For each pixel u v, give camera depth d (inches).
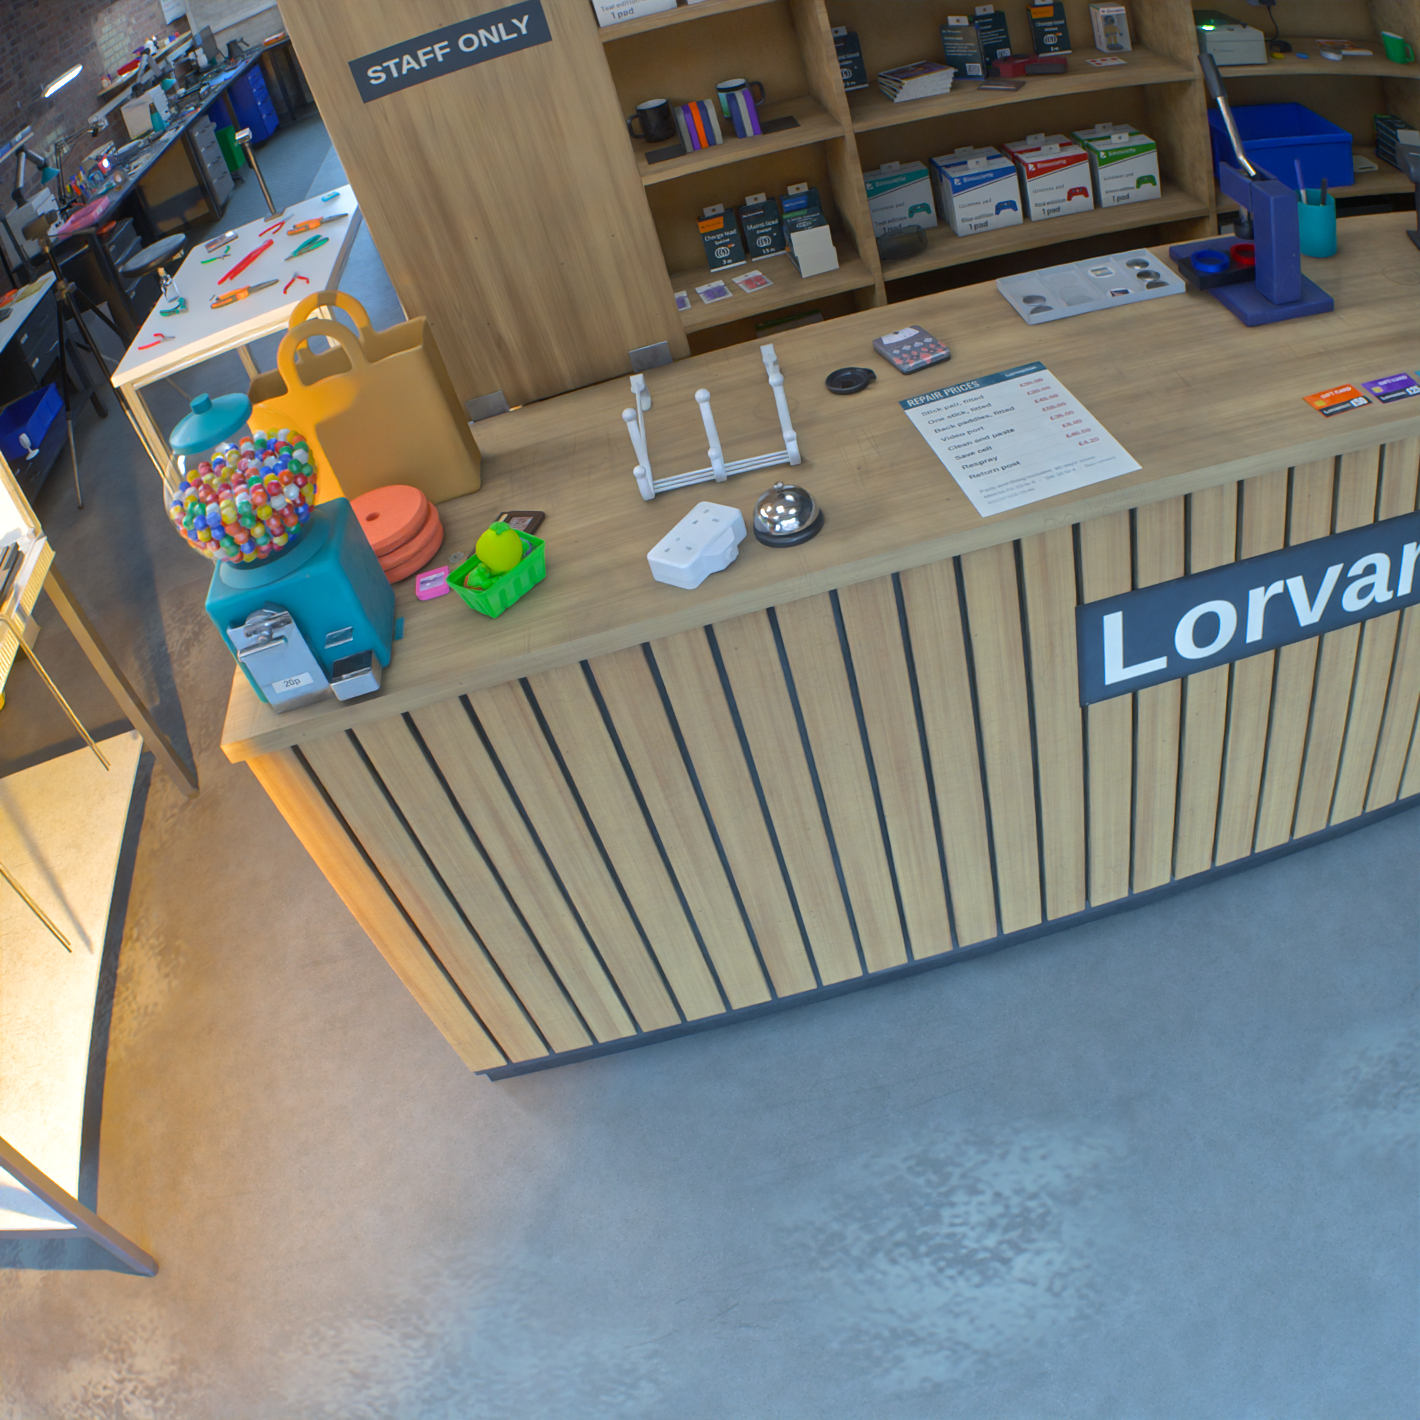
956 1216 68.25
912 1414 59.67
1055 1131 70.61
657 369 72.86
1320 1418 50.86
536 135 60.26
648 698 59.58
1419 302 61.75
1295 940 75.26
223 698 122.45
